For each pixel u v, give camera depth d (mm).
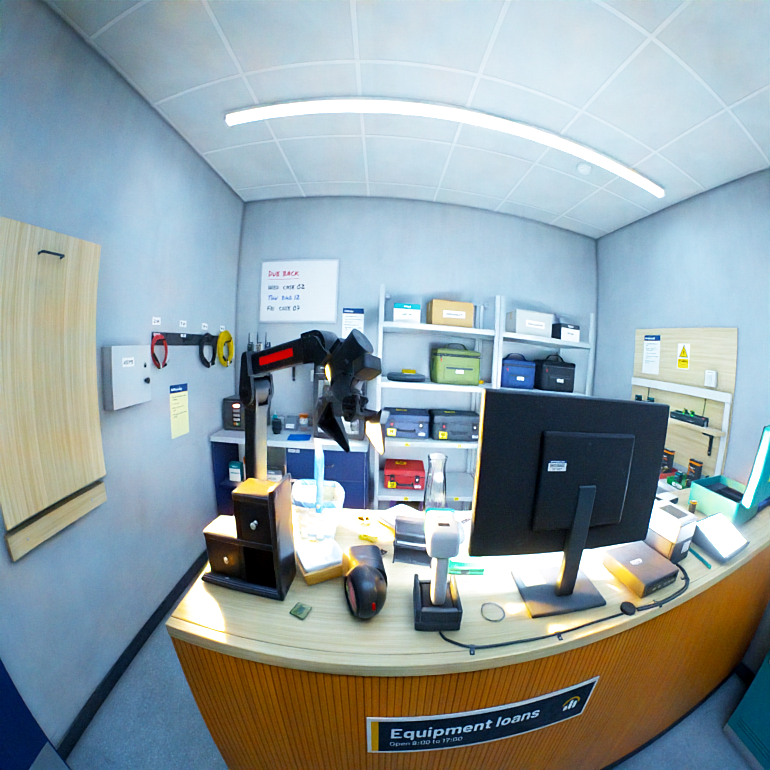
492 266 2602
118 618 983
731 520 739
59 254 605
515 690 523
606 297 2544
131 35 487
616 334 2424
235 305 2491
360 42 916
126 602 1072
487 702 522
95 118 618
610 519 600
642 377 2079
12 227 360
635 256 2074
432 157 1832
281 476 2345
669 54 529
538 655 504
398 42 919
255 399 745
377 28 843
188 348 1809
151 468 1429
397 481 2367
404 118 1450
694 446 1505
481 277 2610
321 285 2525
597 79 866
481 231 2554
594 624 533
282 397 2639
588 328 2730
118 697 764
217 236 2018
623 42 611
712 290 1304
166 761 629
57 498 675
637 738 659
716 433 1213
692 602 554
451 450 2796
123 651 955
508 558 812
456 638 546
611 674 552
